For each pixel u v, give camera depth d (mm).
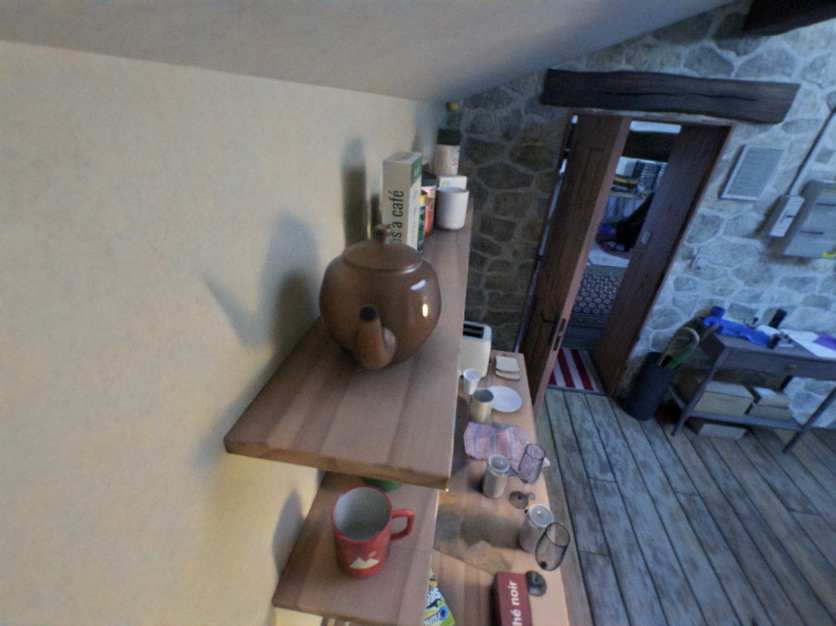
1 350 152
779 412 2384
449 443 329
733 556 1852
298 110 373
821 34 1680
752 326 2336
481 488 1113
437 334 485
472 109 2015
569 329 3707
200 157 248
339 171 510
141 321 218
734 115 1852
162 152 217
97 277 188
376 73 455
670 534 1926
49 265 166
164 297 233
